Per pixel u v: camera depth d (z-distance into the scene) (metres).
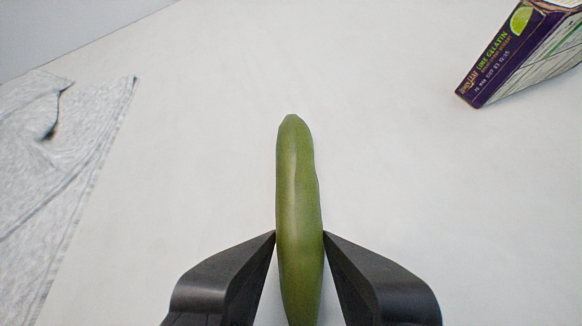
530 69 0.130
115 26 0.450
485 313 0.104
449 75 0.179
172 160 0.214
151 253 0.168
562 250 0.109
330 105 0.197
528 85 0.152
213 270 0.070
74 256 0.186
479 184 0.133
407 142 0.159
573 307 0.098
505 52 0.124
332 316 0.119
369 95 0.191
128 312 0.150
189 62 0.306
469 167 0.139
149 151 0.231
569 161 0.127
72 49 0.459
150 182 0.207
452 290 0.112
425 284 0.061
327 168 0.165
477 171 0.137
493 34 0.189
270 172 0.177
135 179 0.215
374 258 0.081
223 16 0.353
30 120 0.270
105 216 0.200
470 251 0.118
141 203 0.197
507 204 0.124
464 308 0.107
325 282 0.128
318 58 0.235
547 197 0.121
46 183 0.236
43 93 0.344
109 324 0.149
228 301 0.063
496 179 0.132
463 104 0.163
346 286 0.097
